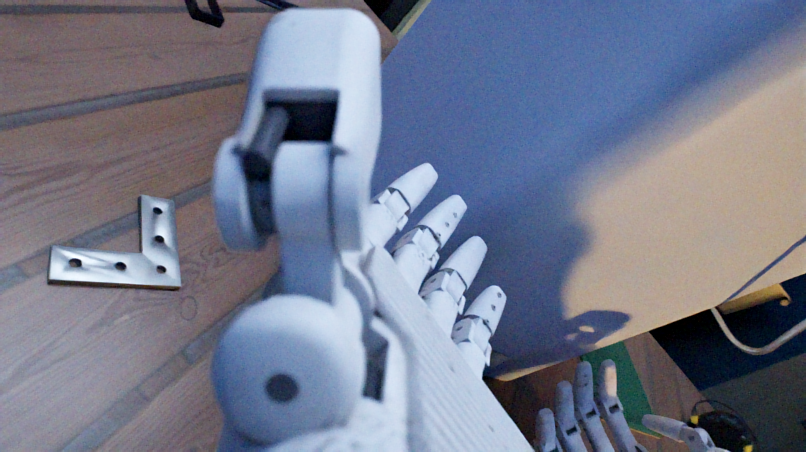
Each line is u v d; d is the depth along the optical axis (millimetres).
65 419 188
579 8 231
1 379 181
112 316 223
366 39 69
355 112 60
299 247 57
